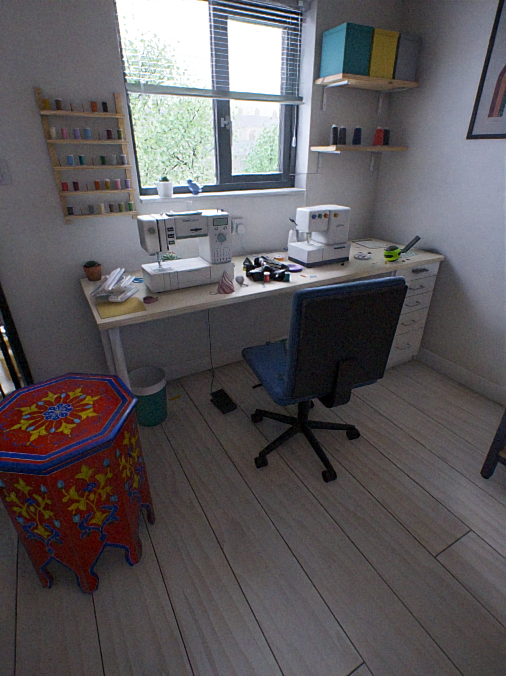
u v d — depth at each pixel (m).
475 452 1.722
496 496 1.502
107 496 1.071
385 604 1.144
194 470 1.625
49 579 1.158
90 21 1.420
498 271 1.905
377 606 1.139
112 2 1.429
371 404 2.048
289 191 2.131
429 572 1.231
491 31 1.694
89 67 1.474
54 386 1.206
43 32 1.368
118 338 1.395
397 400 2.082
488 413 1.978
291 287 1.657
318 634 1.073
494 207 1.852
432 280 2.176
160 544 1.320
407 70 1.974
